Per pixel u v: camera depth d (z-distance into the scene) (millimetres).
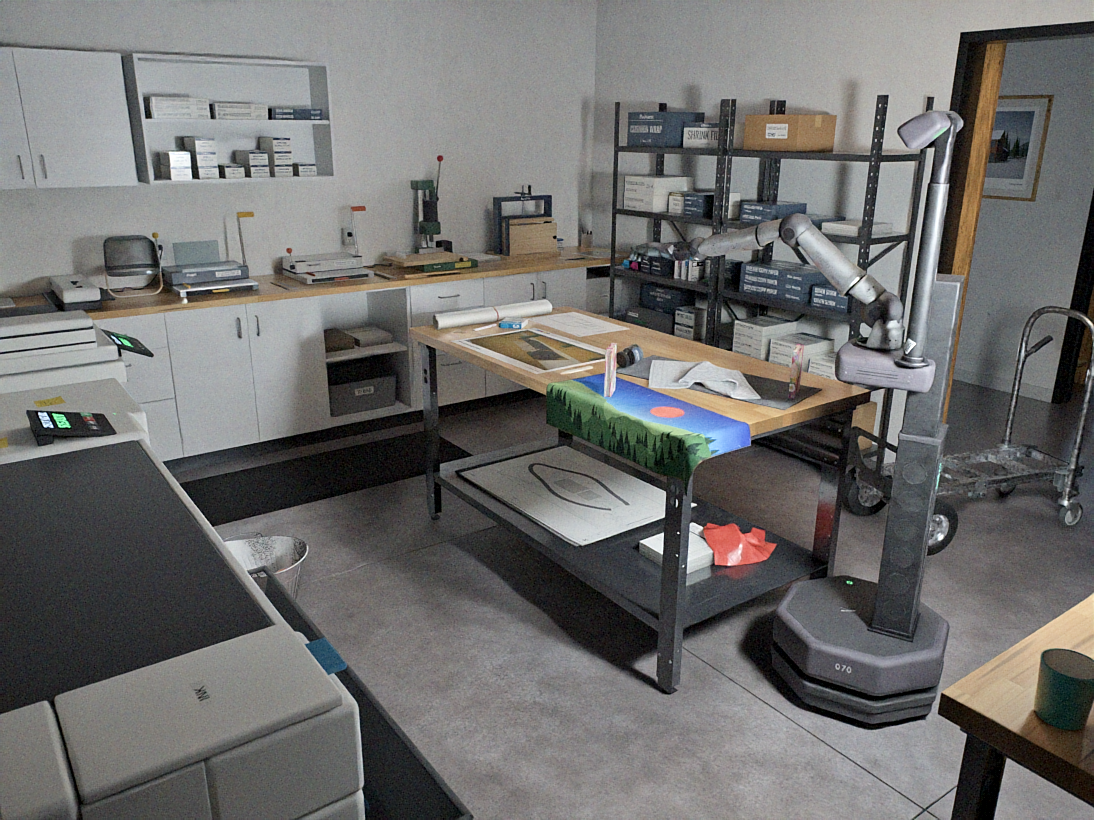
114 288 4652
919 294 2295
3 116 3942
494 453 4171
